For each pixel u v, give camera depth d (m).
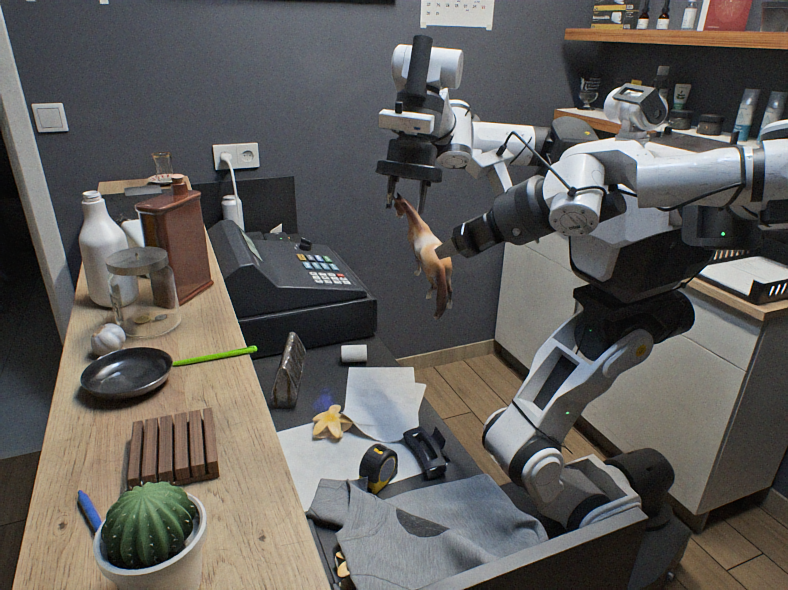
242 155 1.944
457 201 2.363
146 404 0.752
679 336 1.699
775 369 1.565
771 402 1.636
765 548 1.766
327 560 0.817
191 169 1.900
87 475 0.633
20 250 3.917
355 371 1.264
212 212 1.947
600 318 1.238
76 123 1.716
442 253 0.940
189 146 1.868
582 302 1.278
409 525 0.846
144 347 0.835
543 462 1.256
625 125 1.081
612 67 2.252
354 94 2.008
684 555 1.738
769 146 0.662
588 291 1.274
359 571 0.758
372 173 2.162
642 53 2.106
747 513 1.895
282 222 2.061
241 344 0.898
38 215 1.765
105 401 0.756
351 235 2.237
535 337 2.404
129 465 0.614
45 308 3.155
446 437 1.067
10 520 1.813
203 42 1.757
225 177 1.955
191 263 1.027
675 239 1.088
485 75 2.174
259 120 1.920
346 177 2.127
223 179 1.955
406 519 0.855
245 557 0.539
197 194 1.008
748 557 1.735
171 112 1.805
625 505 1.496
